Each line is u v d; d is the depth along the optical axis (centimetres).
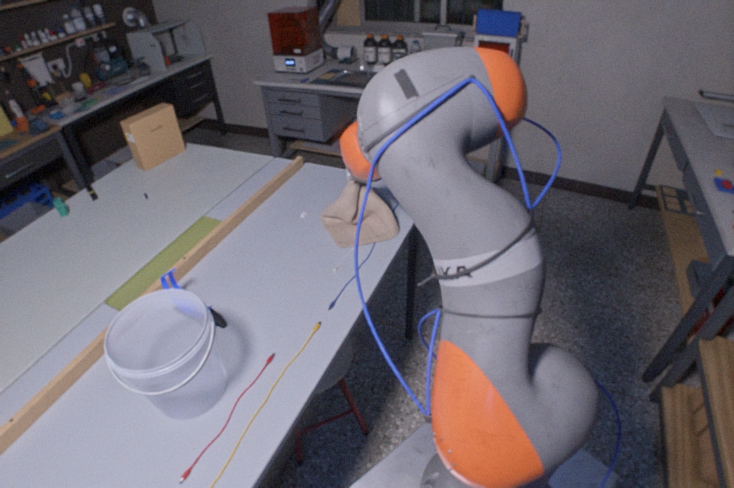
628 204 252.1
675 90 204.8
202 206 137.4
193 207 137.3
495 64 44.5
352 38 274.0
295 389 81.7
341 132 326.3
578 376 48.0
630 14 194.2
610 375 160.6
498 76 44.3
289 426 75.5
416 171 44.6
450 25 246.5
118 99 266.8
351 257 112.6
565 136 250.4
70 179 301.3
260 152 341.9
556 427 44.2
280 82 250.2
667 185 236.8
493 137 47.9
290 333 93.2
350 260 111.6
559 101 239.3
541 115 249.7
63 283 110.4
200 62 325.6
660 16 188.3
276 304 100.5
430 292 206.6
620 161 242.8
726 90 193.0
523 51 231.5
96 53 282.3
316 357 87.7
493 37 209.2
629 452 134.7
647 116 219.8
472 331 46.3
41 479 67.1
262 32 300.3
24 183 268.6
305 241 119.2
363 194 117.0
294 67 259.2
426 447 84.2
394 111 43.7
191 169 159.5
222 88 351.2
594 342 174.6
